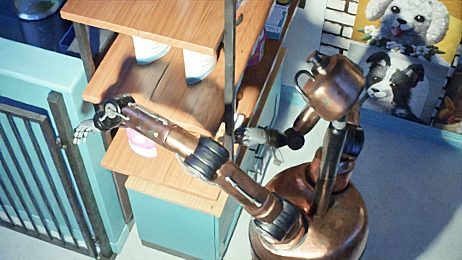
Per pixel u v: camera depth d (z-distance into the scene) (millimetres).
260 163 3451
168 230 2927
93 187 2664
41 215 3114
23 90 2250
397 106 3393
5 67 2175
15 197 3053
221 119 2008
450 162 3459
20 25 3493
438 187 3369
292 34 3278
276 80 3160
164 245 3075
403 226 3238
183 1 1784
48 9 3422
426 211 3287
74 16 1761
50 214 2841
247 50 2167
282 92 3629
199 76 2069
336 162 1833
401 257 3140
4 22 4003
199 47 1693
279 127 3584
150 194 2685
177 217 2792
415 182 3386
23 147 2601
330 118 1603
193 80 2073
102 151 2582
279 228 1871
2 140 2619
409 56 3107
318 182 1943
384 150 3502
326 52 3296
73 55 2246
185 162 1699
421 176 3408
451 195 3341
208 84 2082
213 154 1687
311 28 3201
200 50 1701
